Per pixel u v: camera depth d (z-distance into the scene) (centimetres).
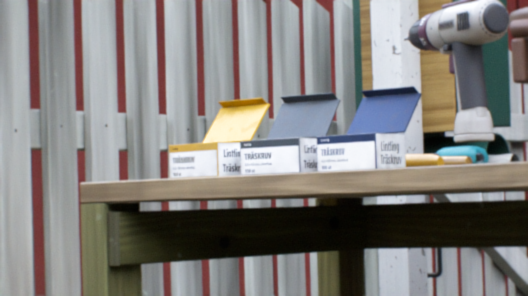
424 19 197.7
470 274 392.1
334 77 625.1
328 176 181.1
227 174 211.1
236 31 656.8
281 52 327.8
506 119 317.9
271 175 186.3
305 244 233.3
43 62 274.9
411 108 204.0
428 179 172.7
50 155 274.0
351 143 199.2
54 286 273.2
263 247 225.4
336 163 200.7
